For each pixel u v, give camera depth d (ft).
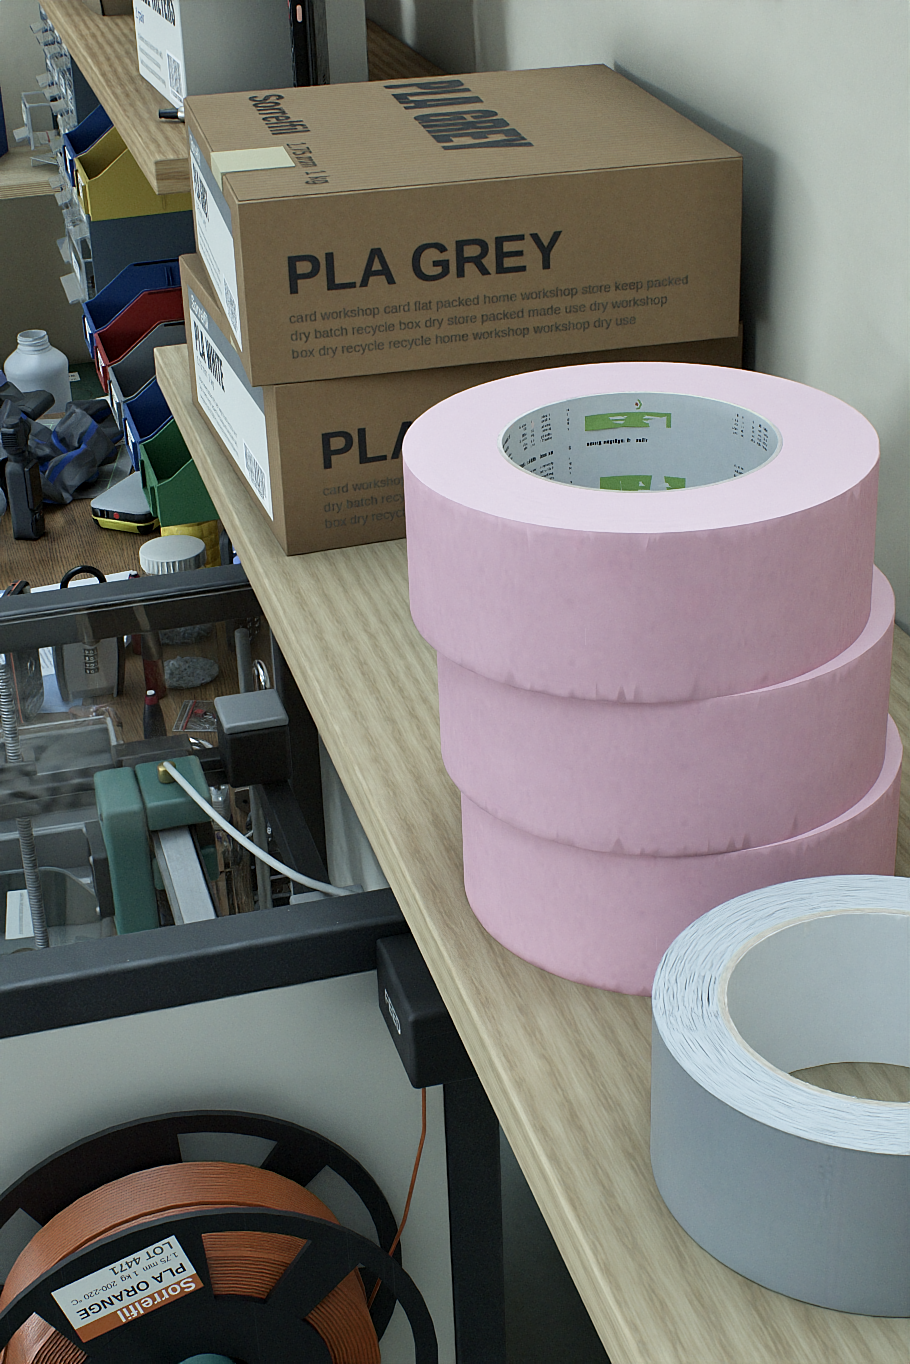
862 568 1.860
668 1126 1.654
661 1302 1.598
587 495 1.798
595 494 1.799
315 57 3.830
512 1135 1.847
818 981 1.806
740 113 2.887
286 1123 2.900
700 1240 1.647
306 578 2.811
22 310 11.052
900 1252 1.545
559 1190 1.717
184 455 6.126
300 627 2.677
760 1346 1.554
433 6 4.368
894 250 2.500
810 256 2.736
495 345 2.807
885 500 2.630
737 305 2.857
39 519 7.701
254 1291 2.759
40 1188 2.831
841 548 1.810
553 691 1.810
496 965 2.002
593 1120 1.793
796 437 1.904
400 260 2.727
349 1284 2.833
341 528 2.882
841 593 1.833
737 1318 1.580
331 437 2.818
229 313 2.913
